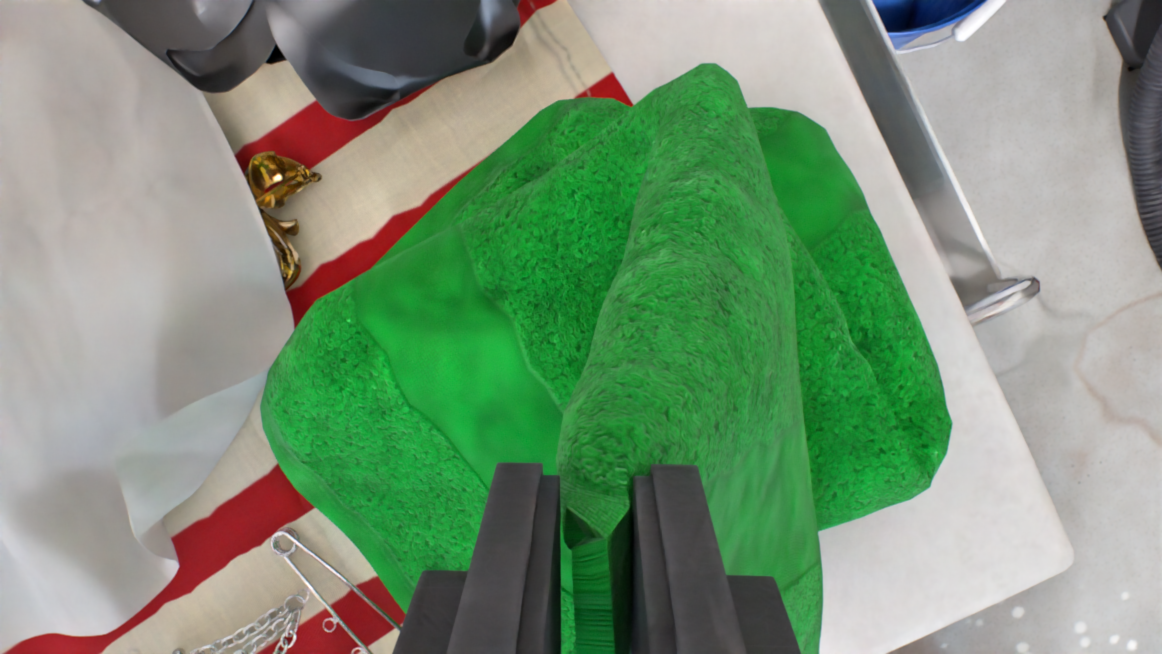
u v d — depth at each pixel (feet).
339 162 0.859
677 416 0.383
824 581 0.832
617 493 0.336
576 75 0.850
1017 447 0.827
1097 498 3.742
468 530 0.791
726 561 0.484
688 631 0.236
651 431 0.369
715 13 0.848
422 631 0.283
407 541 0.815
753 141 0.610
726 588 0.256
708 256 0.484
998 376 3.774
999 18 3.805
